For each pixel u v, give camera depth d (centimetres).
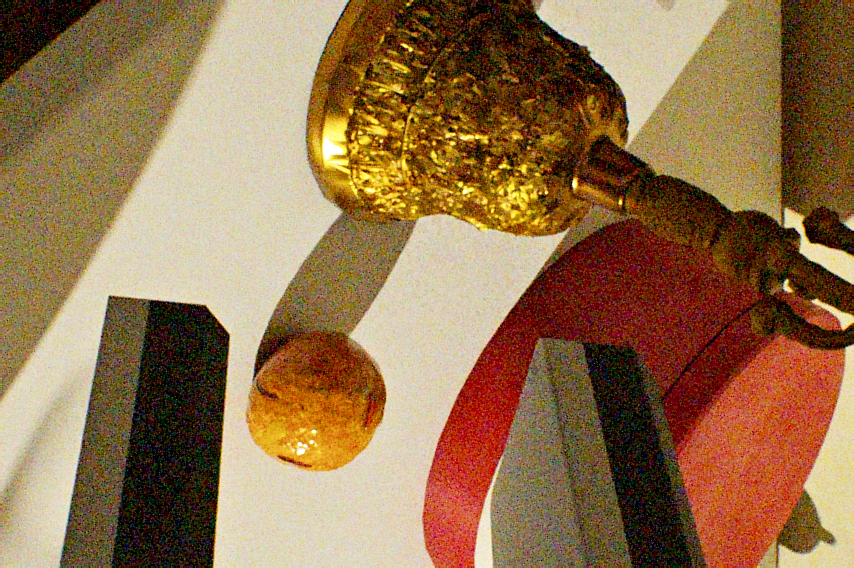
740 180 68.9
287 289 46.4
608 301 57.2
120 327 10.9
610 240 59.9
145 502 9.5
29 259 37.6
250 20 39.9
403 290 51.4
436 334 54.4
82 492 9.4
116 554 9.1
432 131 42.4
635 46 56.1
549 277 58.2
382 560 58.9
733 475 59.3
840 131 69.5
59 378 40.4
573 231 58.8
